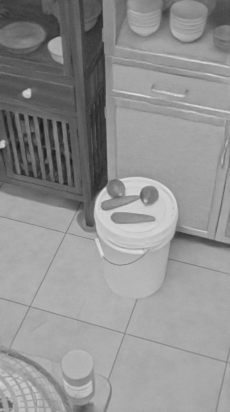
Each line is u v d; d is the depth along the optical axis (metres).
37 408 1.603
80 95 2.088
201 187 2.255
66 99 2.126
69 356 1.480
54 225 2.661
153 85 1.951
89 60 2.092
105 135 2.519
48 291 2.430
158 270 2.295
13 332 2.307
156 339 2.279
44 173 2.481
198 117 2.004
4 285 2.452
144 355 2.235
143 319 2.338
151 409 2.097
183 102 1.985
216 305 2.376
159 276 2.342
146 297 2.405
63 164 2.917
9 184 2.832
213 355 2.232
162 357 2.229
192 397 2.125
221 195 2.244
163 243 2.153
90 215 2.579
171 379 2.171
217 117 1.979
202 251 2.554
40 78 2.093
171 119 2.056
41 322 2.334
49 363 1.719
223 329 2.304
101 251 2.269
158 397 2.126
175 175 2.252
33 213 2.709
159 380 2.169
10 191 2.802
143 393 2.137
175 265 2.507
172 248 2.567
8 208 2.732
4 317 2.352
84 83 2.047
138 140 2.179
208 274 2.475
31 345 2.269
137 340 2.277
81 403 1.552
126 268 2.233
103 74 2.278
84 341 2.277
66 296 2.413
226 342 2.267
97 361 2.222
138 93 2.018
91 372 1.459
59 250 2.568
